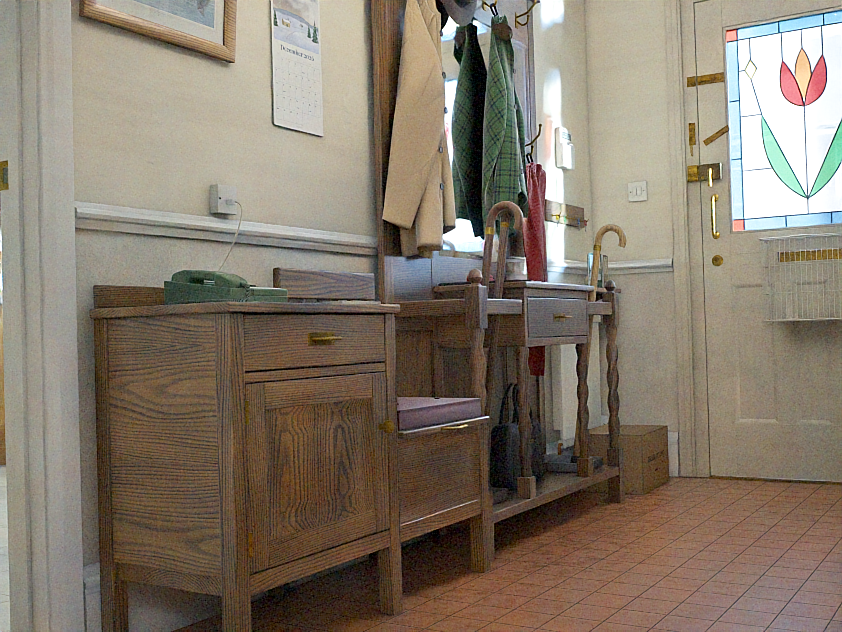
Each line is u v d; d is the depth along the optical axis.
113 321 1.994
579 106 4.360
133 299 2.097
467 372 3.323
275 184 2.569
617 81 4.377
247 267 2.466
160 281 2.216
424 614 2.259
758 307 4.060
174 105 2.271
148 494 1.940
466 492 2.583
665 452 4.059
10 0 1.974
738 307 4.107
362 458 2.182
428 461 2.423
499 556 2.819
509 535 3.104
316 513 2.035
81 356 2.024
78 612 1.969
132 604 2.087
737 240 4.100
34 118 1.951
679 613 2.205
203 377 1.861
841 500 3.529
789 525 3.124
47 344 1.942
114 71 2.122
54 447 1.944
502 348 3.554
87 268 2.044
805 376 3.965
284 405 1.951
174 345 1.902
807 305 3.831
